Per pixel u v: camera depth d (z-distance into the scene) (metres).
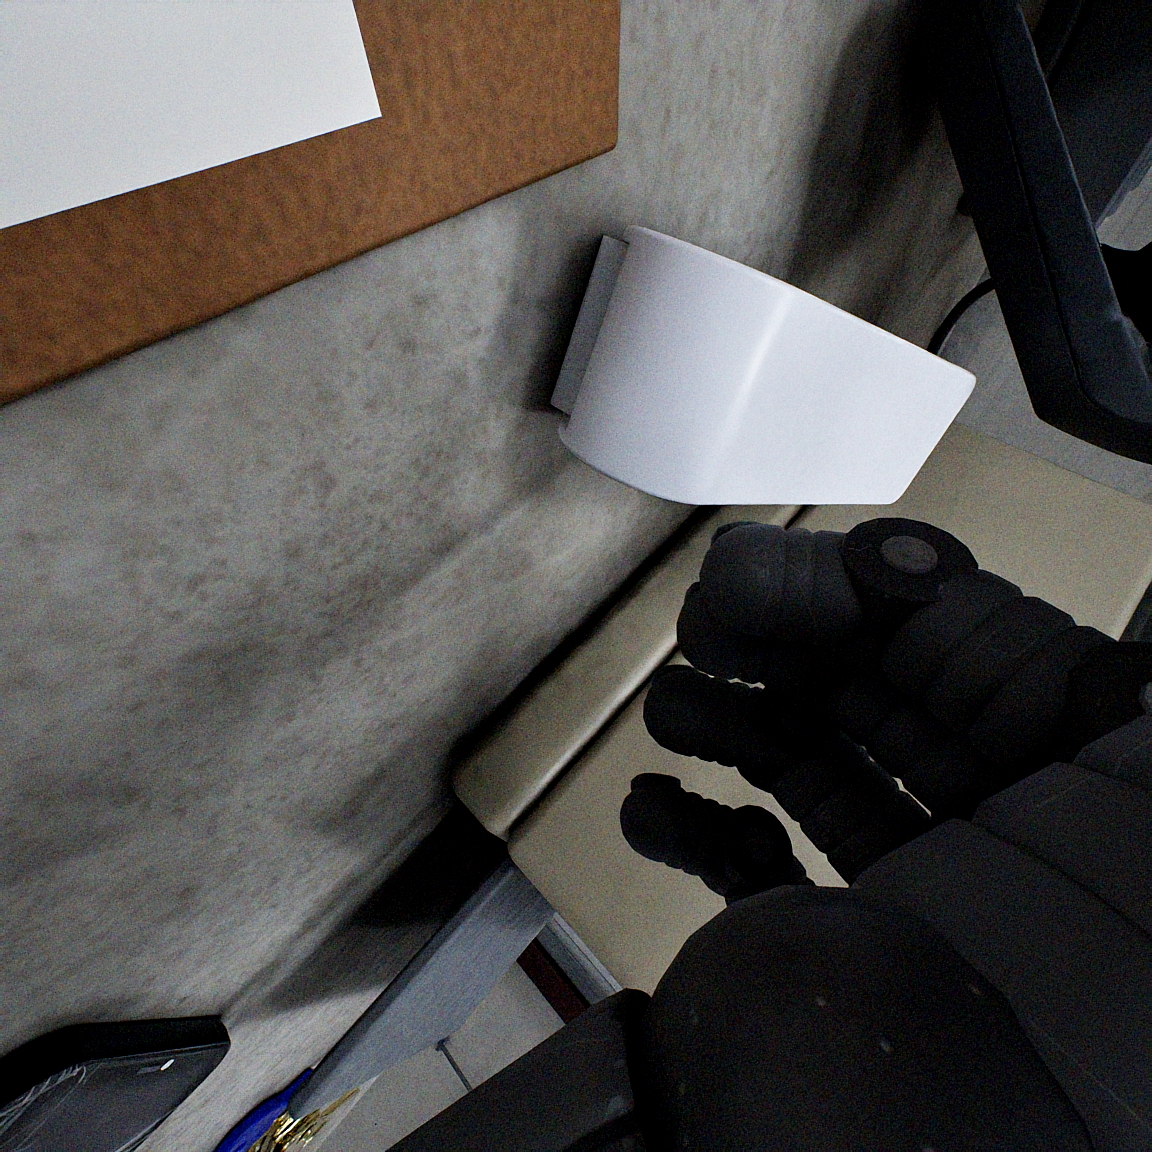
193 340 0.062
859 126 0.141
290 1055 0.214
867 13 0.118
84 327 0.052
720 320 0.080
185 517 0.072
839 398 0.103
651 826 0.090
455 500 0.109
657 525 0.190
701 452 0.091
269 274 0.060
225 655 0.089
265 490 0.078
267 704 0.102
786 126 0.119
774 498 0.112
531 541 0.137
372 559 0.101
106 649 0.074
